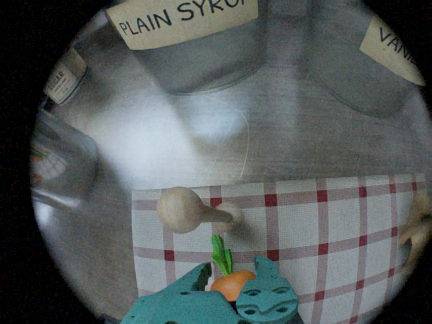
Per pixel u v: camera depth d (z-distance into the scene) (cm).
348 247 12.8
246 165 15.8
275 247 13.6
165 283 13.2
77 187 14.4
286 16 22.7
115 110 19.6
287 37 20.6
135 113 18.9
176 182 16.0
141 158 17.0
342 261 12.5
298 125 16.5
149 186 16.1
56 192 11.8
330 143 15.7
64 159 12.1
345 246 12.8
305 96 17.4
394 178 13.8
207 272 11.5
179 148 16.9
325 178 14.7
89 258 14.3
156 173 16.4
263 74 18.6
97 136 18.8
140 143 17.6
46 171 10.0
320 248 13.1
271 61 19.2
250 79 18.6
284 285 5.5
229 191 15.2
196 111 17.9
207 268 11.7
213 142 16.7
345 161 15.1
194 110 18.0
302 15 22.1
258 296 5.0
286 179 15.2
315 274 12.5
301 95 17.5
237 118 17.2
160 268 13.7
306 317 11.2
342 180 14.5
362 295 10.9
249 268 13.3
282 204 14.5
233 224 11.9
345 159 15.1
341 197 14.1
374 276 11.4
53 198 11.7
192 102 18.3
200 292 5.8
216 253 11.6
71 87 21.4
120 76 21.7
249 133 16.7
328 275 12.3
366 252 12.3
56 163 11.1
